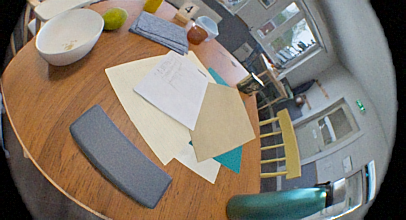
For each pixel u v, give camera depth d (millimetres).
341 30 862
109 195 112
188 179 204
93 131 114
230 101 416
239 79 574
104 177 121
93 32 165
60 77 118
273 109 3134
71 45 136
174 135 229
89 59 170
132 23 286
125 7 295
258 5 1696
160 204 151
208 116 311
